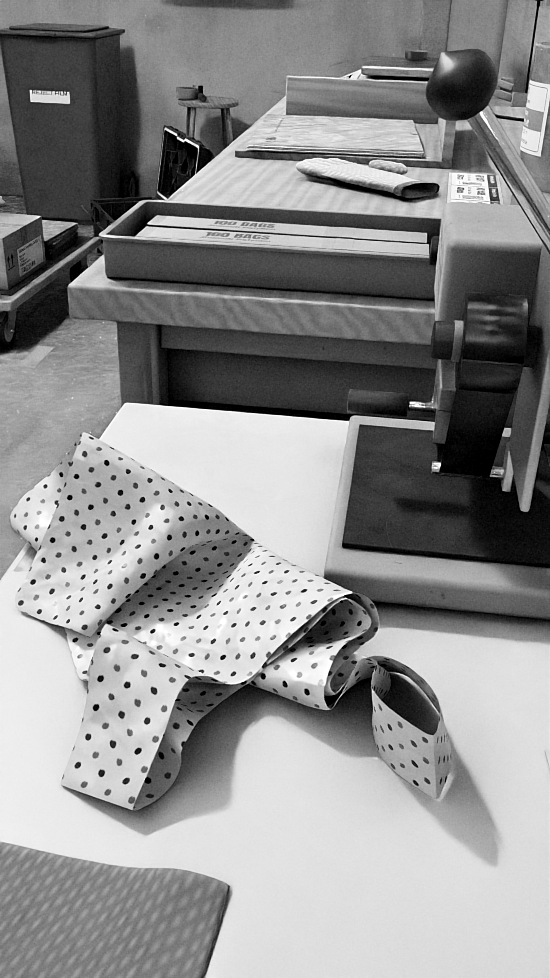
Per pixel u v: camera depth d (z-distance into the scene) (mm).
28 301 3717
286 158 1596
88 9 4868
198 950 415
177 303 935
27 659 587
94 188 4735
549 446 807
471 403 578
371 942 422
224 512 752
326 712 552
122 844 465
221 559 676
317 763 517
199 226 1048
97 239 3850
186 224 1054
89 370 3103
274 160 1592
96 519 633
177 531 623
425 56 2238
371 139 1679
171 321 945
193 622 604
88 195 4754
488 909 439
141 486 632
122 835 470
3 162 5314
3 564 2090
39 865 450
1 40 4432
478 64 428
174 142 4289
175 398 1085
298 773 510
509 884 451
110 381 3026
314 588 571
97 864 452
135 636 597
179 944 416
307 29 4768
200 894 435
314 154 1587
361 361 979
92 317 955
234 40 4841
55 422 2744
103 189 4806
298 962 413
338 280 931
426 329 911
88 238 3837
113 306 946
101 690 505
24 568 675
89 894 437
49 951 411
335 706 557
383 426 824
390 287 927
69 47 4401
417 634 620
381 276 923
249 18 4781
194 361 1059
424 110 1937
